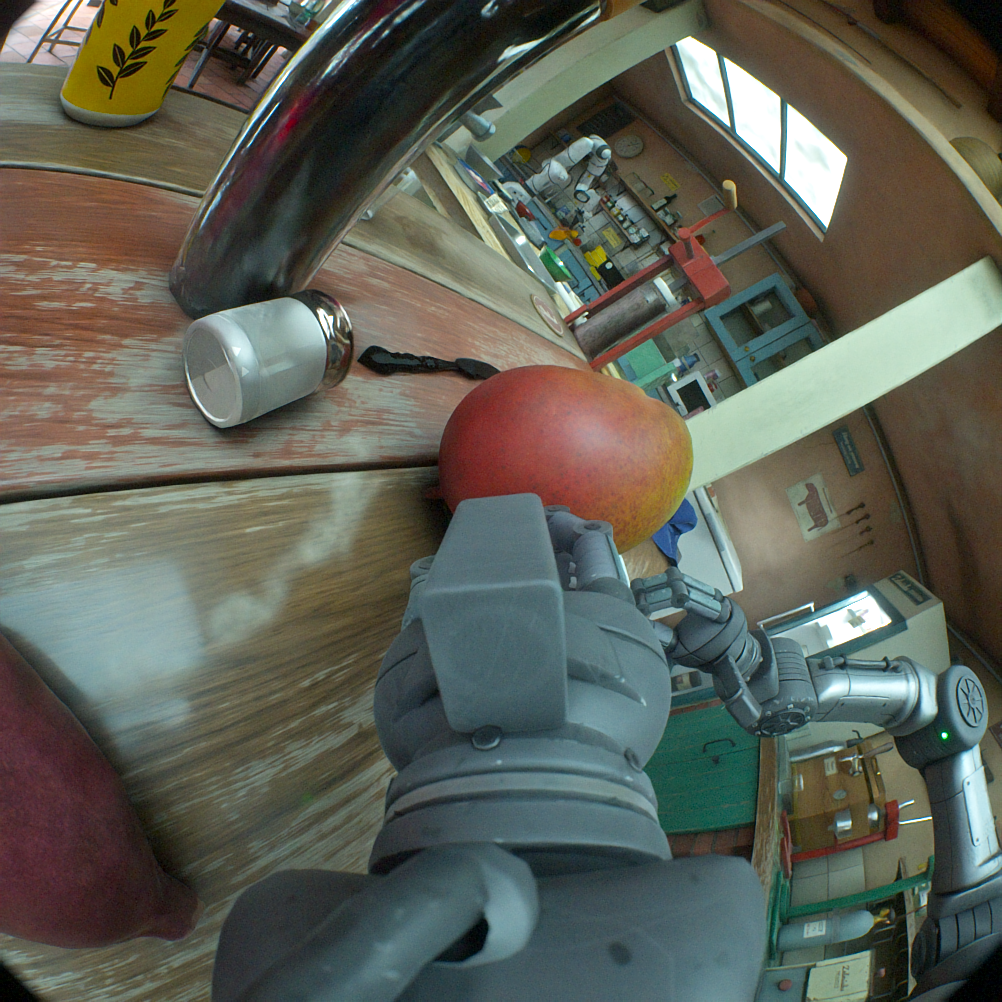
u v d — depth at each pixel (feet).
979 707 0.478
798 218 5.002
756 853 2.198
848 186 2.986
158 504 0.356
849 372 2.524
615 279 8.379
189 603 0.347
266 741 0.344
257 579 0.424
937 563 5.073
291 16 3.622
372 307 0.839
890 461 6.213
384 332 0.835
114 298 0.359
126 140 0.381
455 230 1.583
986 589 3.171
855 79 1.388
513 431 0.524
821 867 2.518
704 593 0.726
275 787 0.324
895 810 1.862
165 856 0.197
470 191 3.278
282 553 0.464
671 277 8.576
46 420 0.261
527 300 1.913
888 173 2.071
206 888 0.205
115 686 0.248
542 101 3.856
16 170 0.181
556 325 2.081
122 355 0.360
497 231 3.049
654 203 8.149
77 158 0.288
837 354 2.563
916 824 2.006
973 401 2.644
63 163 0.263
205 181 0.544
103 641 0.256
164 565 0.339
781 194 4.961
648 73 5.430
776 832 2.398
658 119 7.369
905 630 3.816
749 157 5.075
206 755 0.288
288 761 0.351
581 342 2.925
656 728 0.176
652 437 0.550
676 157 7.766
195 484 0.405
